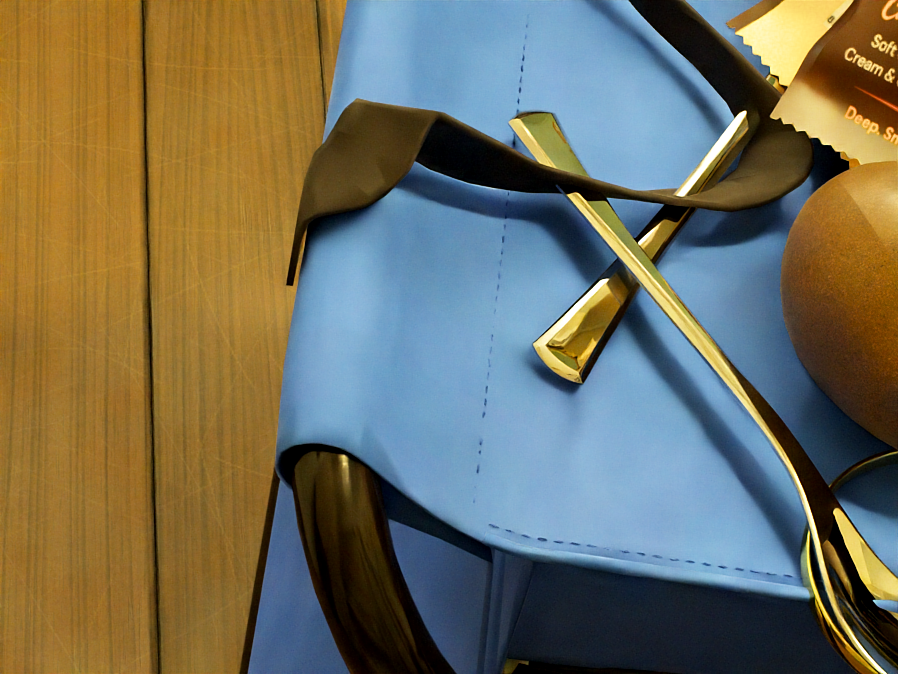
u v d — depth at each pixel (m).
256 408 1.016
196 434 1.004
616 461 0.565
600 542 0.550
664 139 0.626
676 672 0.584
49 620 0.944
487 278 0.586
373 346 0.547
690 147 0.626
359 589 0.529
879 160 0.591
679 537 0.555
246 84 1.120
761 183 0.604
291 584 0.752
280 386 1.024
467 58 0.618
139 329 1.031
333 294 0.551
